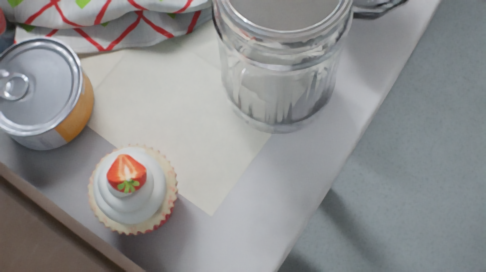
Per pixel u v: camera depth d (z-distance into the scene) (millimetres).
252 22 334
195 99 495
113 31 513
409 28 517
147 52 510
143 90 498
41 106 452
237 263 449
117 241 455
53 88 457
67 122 454
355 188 1238
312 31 332
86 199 467
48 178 473
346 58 507
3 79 458
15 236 453
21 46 469
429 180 1242
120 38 511
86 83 472
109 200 410
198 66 505
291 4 338
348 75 502
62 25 505
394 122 1287
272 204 465
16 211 460
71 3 507
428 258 1186
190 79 501
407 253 1190
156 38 502
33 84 458
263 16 335
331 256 1191
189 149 480
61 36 511
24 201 461
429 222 1212
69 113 446
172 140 483
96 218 461
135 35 512
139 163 408
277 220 460
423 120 1289
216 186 470
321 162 476
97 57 509
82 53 511
